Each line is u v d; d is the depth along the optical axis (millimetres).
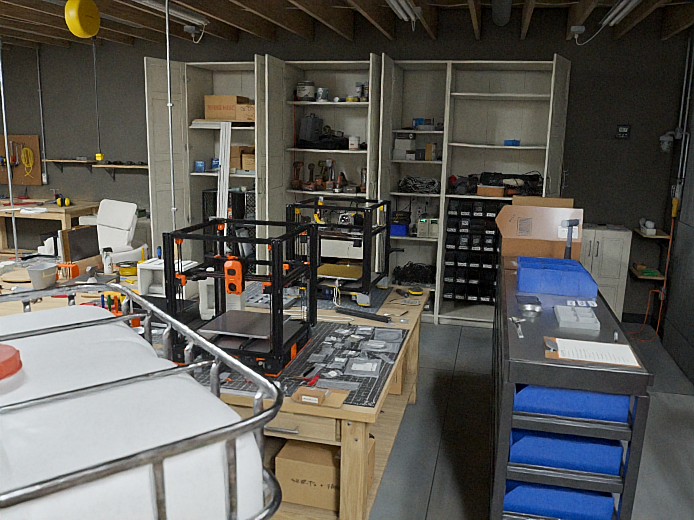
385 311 3318
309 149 5521
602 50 5282
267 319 2651
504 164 5664
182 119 5648
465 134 5691
